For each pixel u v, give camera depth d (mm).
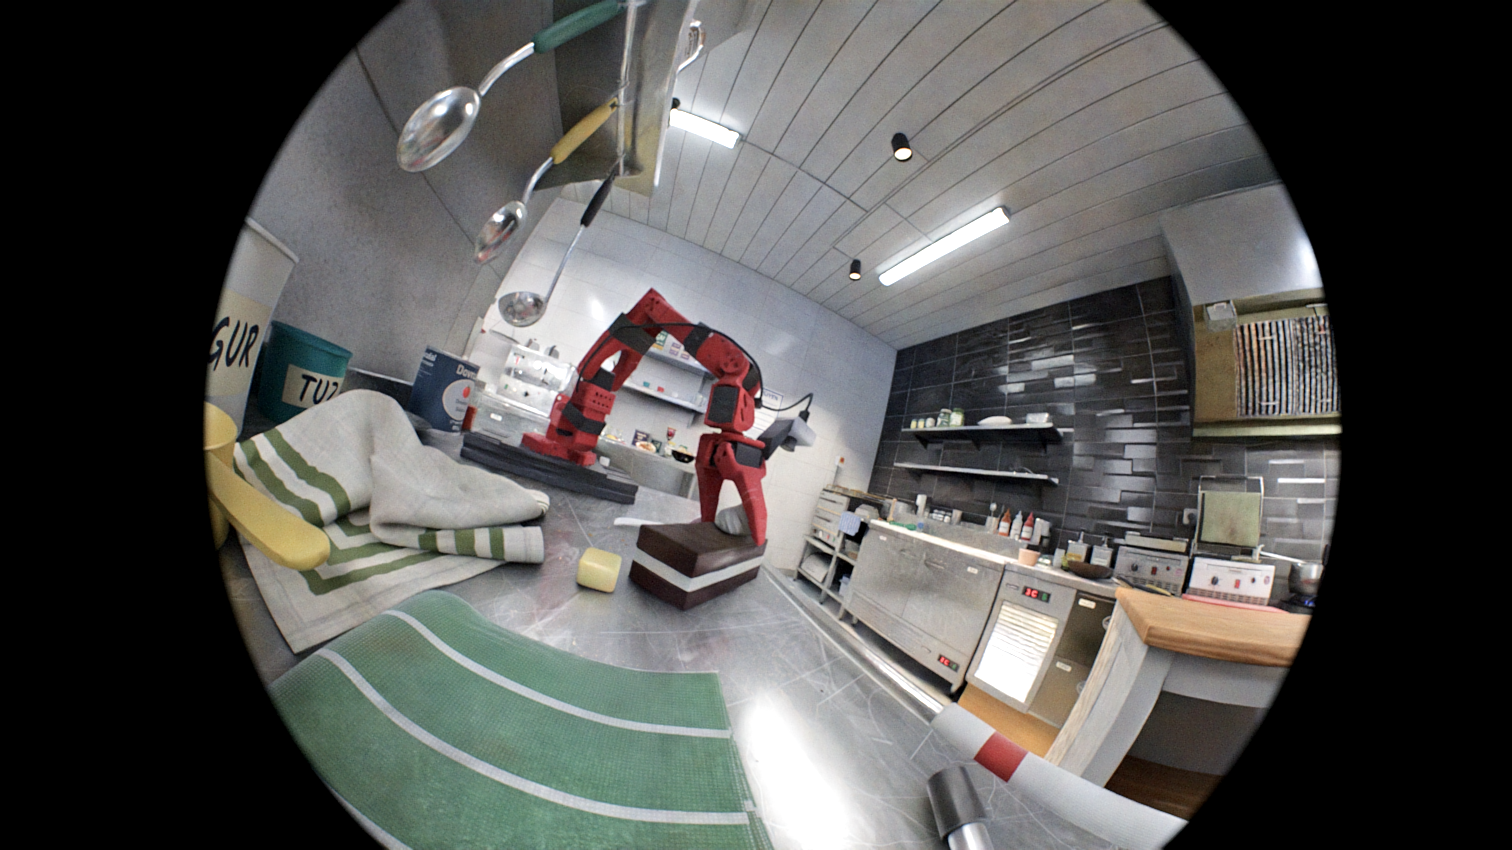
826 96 1053
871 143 1274
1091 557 1196
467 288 383
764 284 2961
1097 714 228
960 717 113
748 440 276
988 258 1759
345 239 95
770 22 673
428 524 103
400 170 122
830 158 1465
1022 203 1210
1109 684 252
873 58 768
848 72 881
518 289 2043
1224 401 509
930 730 94
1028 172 1005
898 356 3600
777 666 139
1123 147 508
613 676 89
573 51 205
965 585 1369
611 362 2401
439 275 295
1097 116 475
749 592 238
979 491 2142
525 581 128
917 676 1424
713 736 73
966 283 2109
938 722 116
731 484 2799
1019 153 931
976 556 1375
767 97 1125
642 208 2258
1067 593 878
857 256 2305
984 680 1030
